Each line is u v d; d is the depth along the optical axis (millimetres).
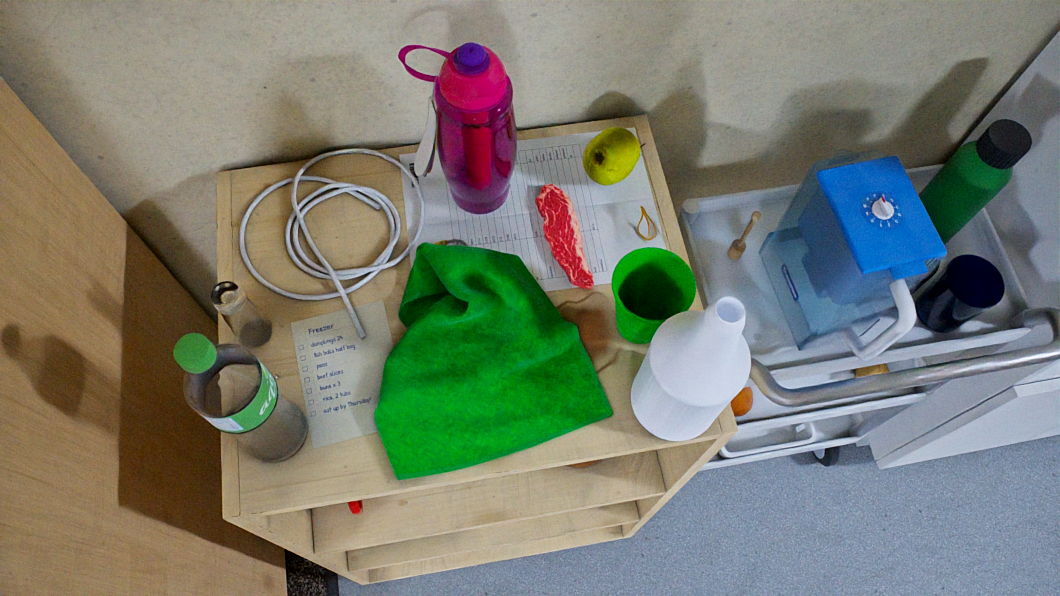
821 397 914
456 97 743
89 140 879
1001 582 1591
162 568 949
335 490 797
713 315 620
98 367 864
